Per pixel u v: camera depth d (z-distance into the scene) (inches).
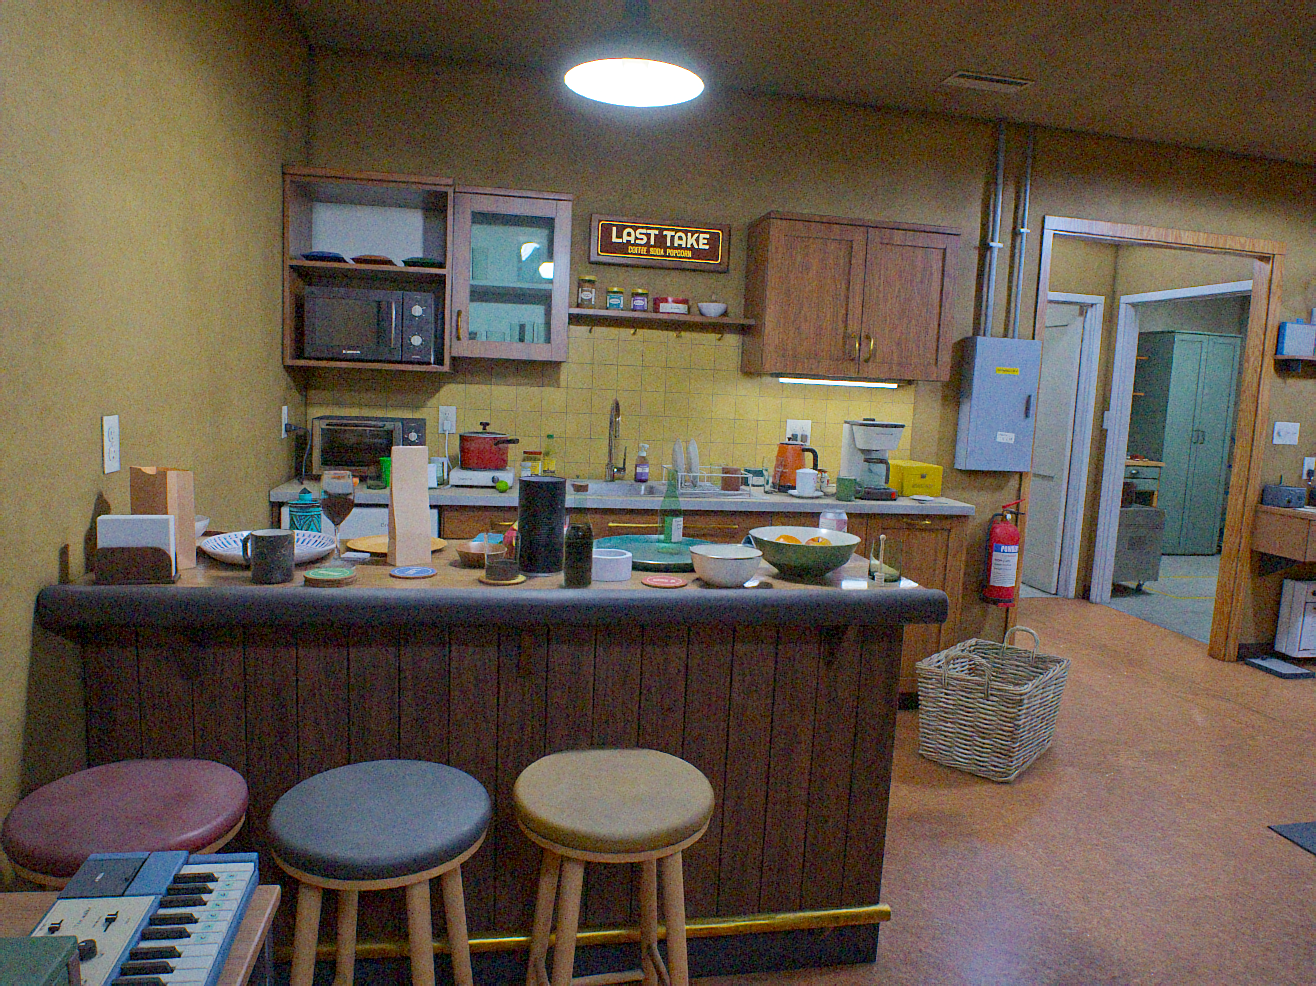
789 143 150.26
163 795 52.39
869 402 158.60
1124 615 217.88
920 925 85.70
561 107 142.71
